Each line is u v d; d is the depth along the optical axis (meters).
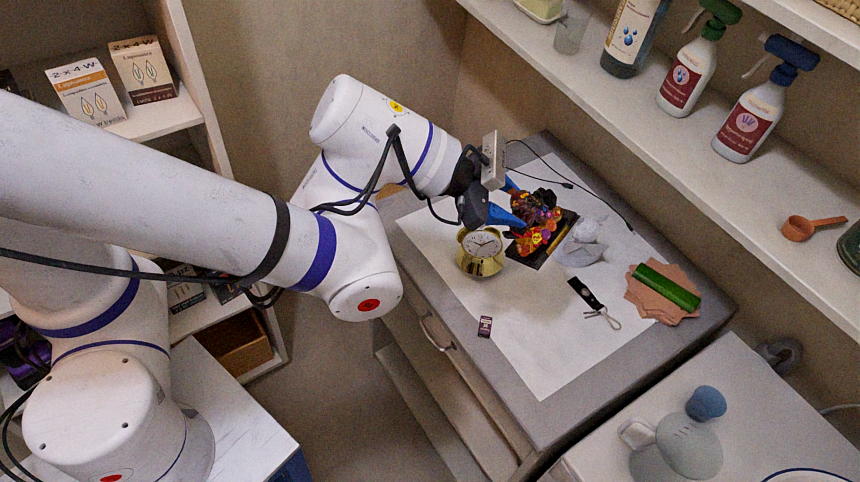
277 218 0.583
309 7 1.379
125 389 0.739
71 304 0.731
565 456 1.060
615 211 1.411
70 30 1.099
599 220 1.197
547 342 1.169
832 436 1.132
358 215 0.727
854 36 0.663
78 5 1.076
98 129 0.474
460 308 1.201
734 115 0.932
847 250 0.842
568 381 1.119
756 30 1.005
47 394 0.726
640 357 1.168
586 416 1.080
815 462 1.096
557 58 1.123
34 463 0.935
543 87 1.547
